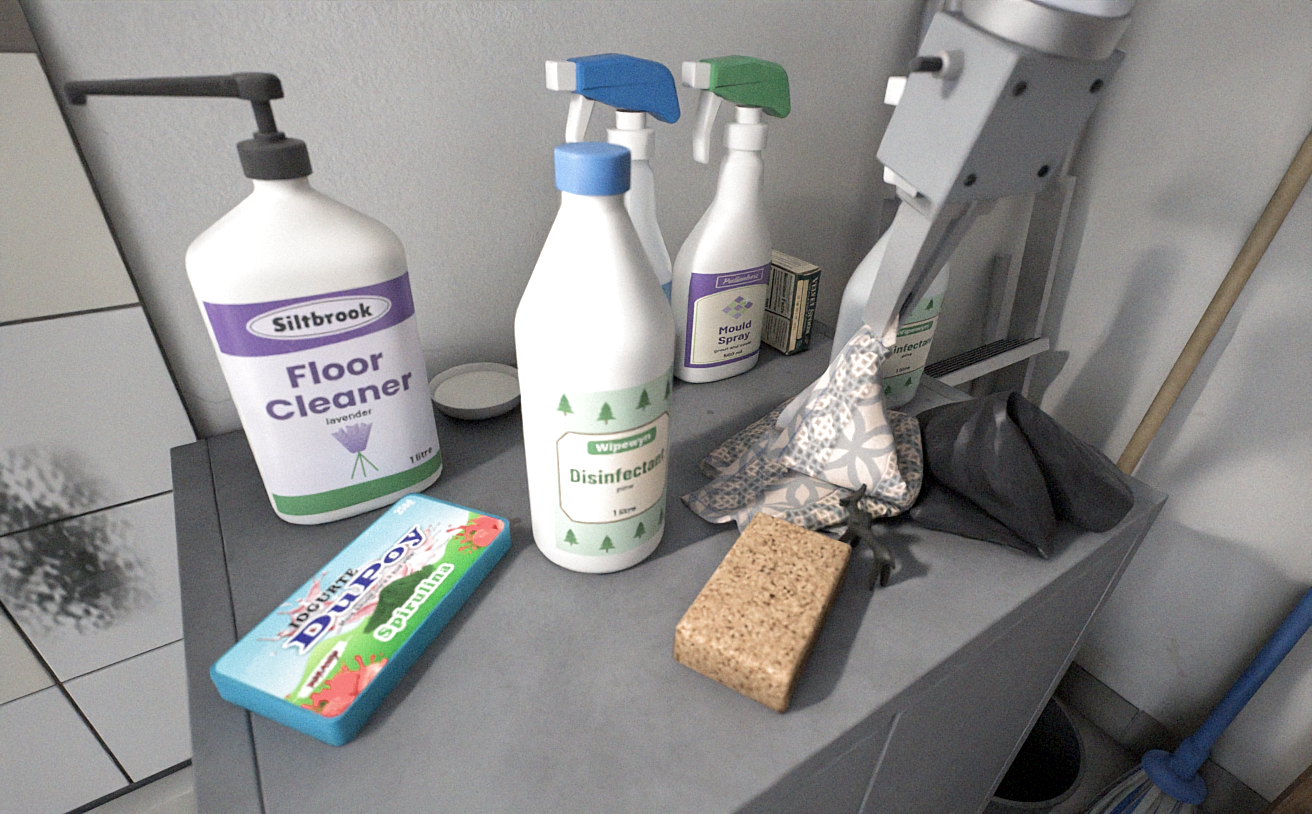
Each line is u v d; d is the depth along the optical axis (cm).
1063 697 132.0
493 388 55.6
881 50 70.6
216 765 29.0
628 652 35.1
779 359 66.0
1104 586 51.9
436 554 38.1
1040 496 40.7
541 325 31.9
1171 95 91.9
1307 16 79.1
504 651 34.8
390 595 35.3
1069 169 104.4
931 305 53.4
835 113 71.2
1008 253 106.0
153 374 46.0
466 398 54.0
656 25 55.3
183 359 47.2
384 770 29.2
